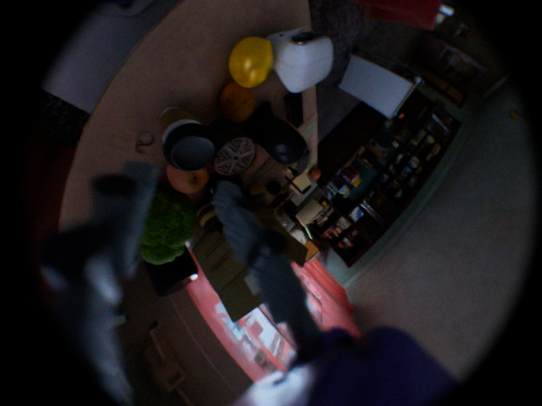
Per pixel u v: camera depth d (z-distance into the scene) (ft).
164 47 0.345
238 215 0.186
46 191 0.684
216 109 0.712
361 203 7.857
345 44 3.579
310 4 2.000
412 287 4.034
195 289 1.583
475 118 6.390
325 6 2.173
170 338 1.190
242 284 1.402
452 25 4.216
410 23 2.119
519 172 2.049
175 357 0.986
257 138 0.894
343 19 2.709
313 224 9.340
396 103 3.737
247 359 1.243
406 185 7.451
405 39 5.571
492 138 4.011
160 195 0.684
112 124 0.387
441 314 2.366
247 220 0.181
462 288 2.331
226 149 0.718
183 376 0.869
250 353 1.312
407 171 7.653
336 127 8.699
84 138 0.324
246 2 0.376
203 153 0.508
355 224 7.759
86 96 0.438
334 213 9.064
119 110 0.378
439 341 1.864
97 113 0.319
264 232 0.170
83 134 0.316
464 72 6.028
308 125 1.558
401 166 8.013
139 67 0.335
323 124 7.238
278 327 2.949
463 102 6.975
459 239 3.505
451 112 7.358
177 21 0.305
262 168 1.562
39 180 0.632
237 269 1.468
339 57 3.945
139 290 1.337
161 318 1.301
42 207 0.600
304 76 0.545
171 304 1.550
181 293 1.801
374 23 3.363
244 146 0.861
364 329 4.216
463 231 3.528
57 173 0.857
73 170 0.340
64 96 0.337
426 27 1.866
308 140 1.869
